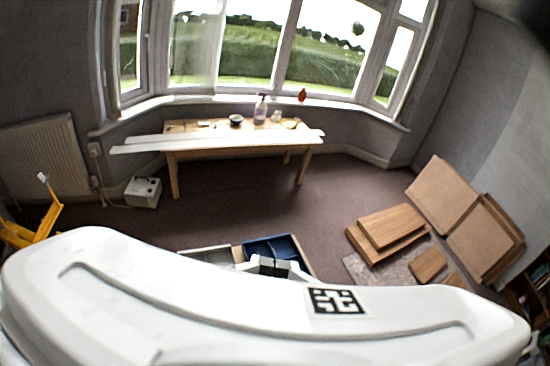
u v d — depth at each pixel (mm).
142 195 1270
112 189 1242
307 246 1429
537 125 910
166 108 1468
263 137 1527
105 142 1059
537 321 650
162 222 1294
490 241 1312
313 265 1316
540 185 920
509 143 1218
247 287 71
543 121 841
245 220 1494
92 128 946
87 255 53
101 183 1184
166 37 1221
